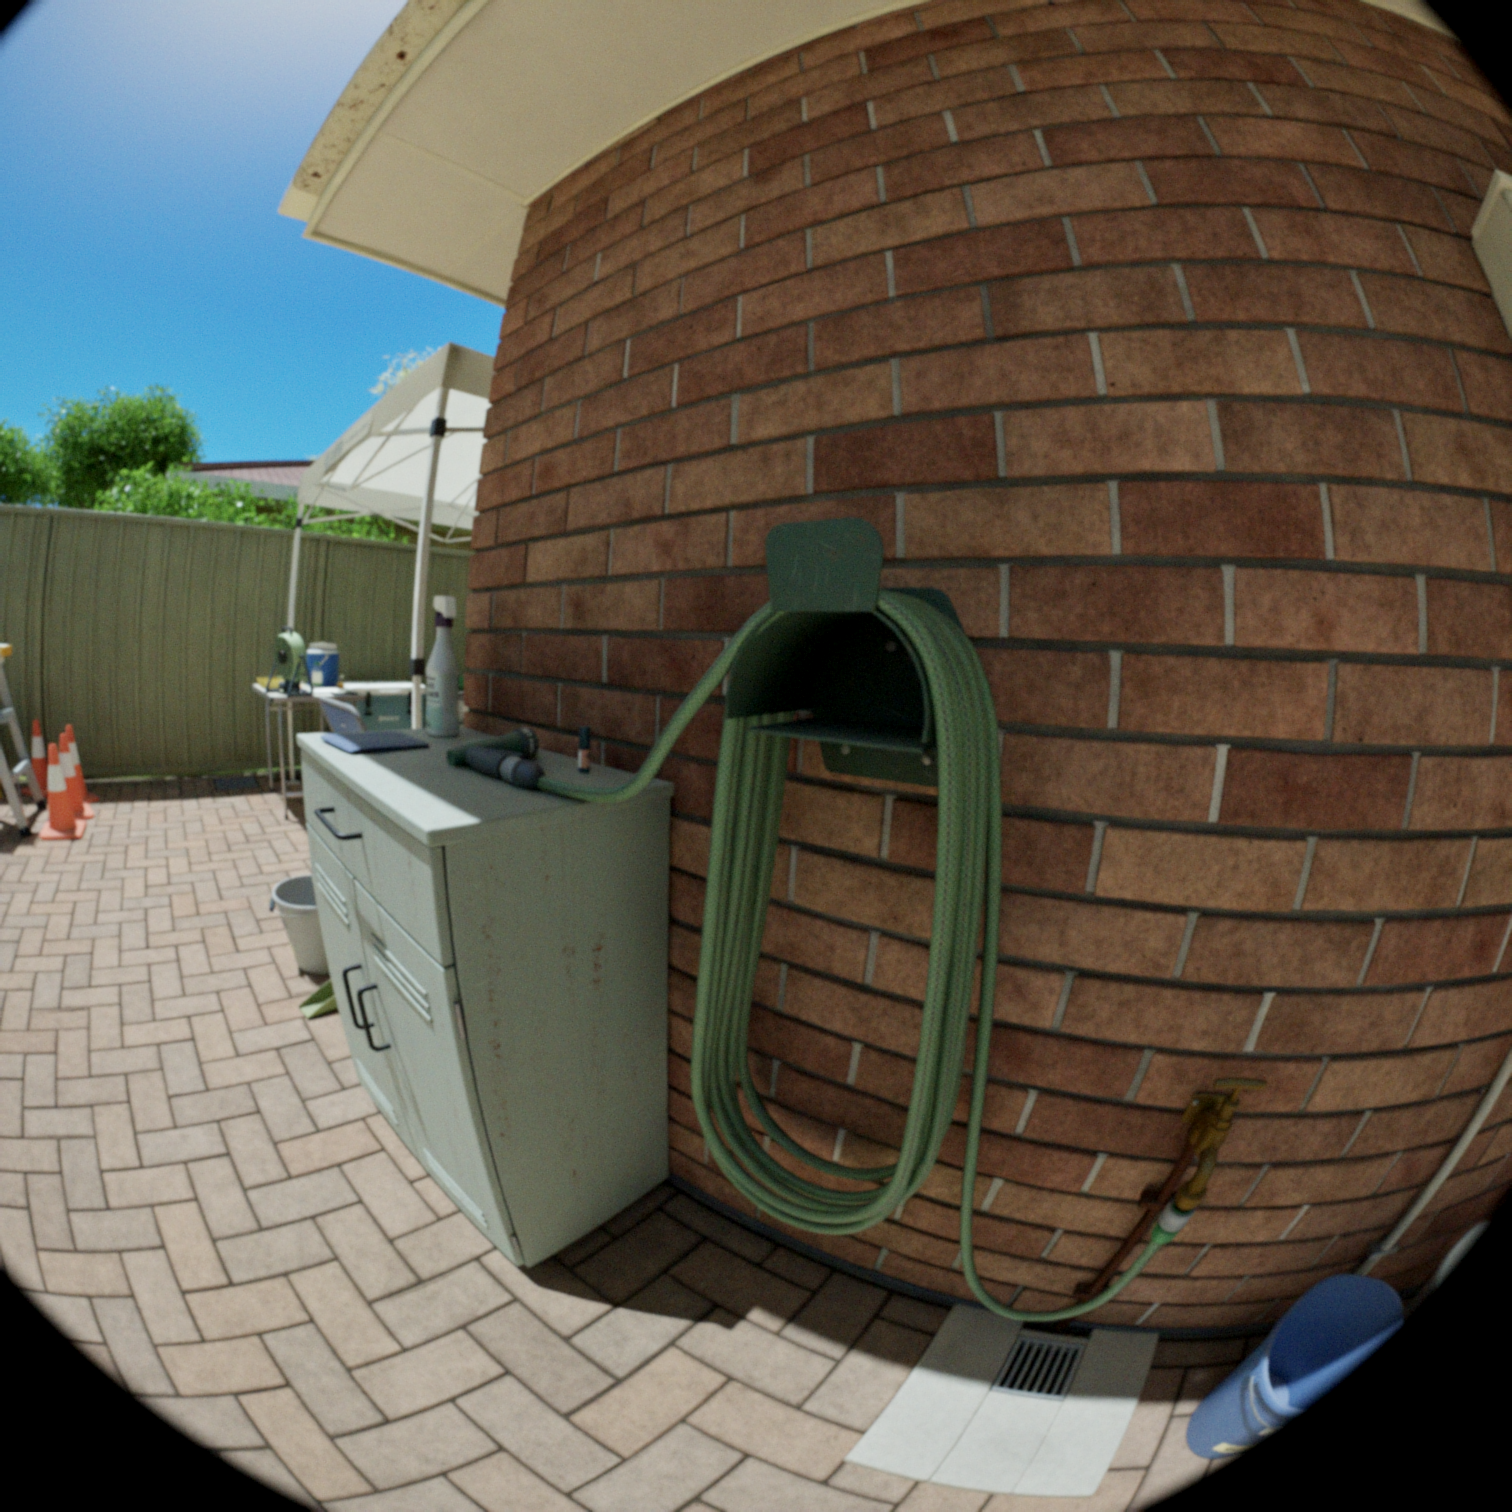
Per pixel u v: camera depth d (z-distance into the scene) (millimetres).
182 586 2878
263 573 3392
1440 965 207
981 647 590
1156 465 465
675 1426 273
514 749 873
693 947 806
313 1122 769
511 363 1175
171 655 2830
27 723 1846
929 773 608
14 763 1733
